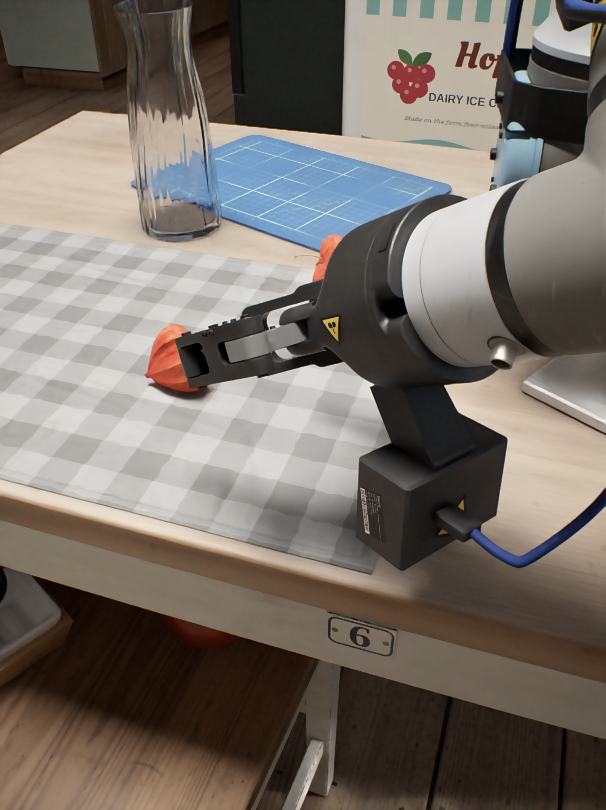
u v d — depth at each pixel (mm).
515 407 500
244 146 914
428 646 432
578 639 355
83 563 499
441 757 1056
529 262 220
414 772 1037
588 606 370
